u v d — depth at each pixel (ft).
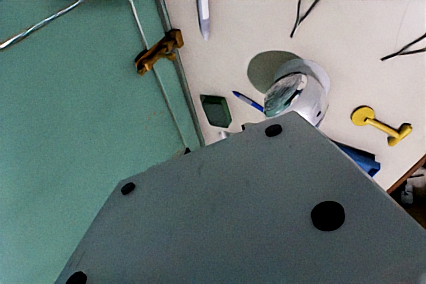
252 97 1.409
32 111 0.662
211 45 1.218
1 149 0.588
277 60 1.115
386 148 1.208
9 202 0.641
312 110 0.904
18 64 0.575
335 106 1.170
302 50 1.005
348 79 1.005
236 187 0.186
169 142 1.605
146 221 0.195
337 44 0.897
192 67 1.422
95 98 0.919
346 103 1.119
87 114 0.902
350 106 1.120
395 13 0.672
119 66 0.994
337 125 1.268
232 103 1.538
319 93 0.913
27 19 0.558
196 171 0.244
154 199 0.226
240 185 0.186
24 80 0.607
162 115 1.437
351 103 1.102
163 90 1.343
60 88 0.745
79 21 0.725
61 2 0.633
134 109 1.178
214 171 0.227
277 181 0.169
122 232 0.193
